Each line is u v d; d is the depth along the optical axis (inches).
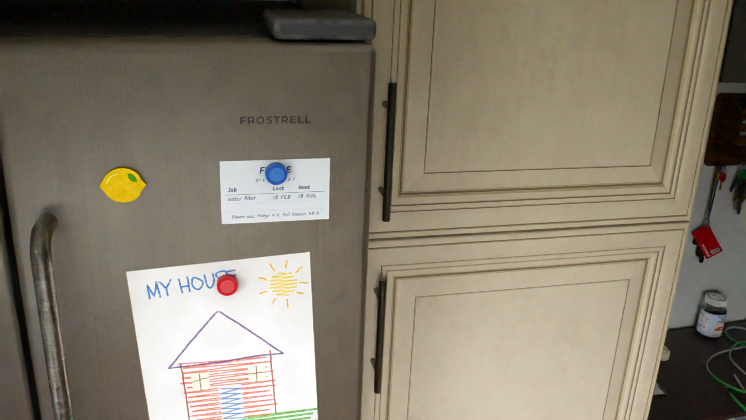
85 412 33.81
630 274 47.96
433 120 40.48
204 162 31.03
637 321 49.71
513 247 44.63
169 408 34.80
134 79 29.11
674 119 44.70
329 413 37.26
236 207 32.06
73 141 29.36
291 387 36.08
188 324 33.48
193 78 29.68
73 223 30.54
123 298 32.28
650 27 41.78
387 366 45.72
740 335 81.01
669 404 67.59
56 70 28.24
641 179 45.64
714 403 67.92
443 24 38.68
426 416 47.77
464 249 43.81
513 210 43.72
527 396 49.35
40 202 29.88
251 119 30.88
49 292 28.88
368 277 42.85
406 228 42.33
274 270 33.60
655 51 42.42
